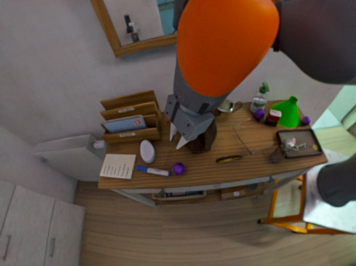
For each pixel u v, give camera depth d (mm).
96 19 317
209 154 513
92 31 345
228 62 145
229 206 1099
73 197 1334
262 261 795
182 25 145
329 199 439
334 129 1242
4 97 479
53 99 555
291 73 475
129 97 555
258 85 544
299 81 503
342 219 389
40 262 592
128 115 581
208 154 514
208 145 404
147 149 540
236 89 569
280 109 517
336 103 1263
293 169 418
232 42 123
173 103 294
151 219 1142
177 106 285
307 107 638
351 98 1027
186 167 501
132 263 940
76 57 409
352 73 97
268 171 436
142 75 508
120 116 584
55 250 747
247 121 563
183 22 141
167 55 445
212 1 101
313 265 652
